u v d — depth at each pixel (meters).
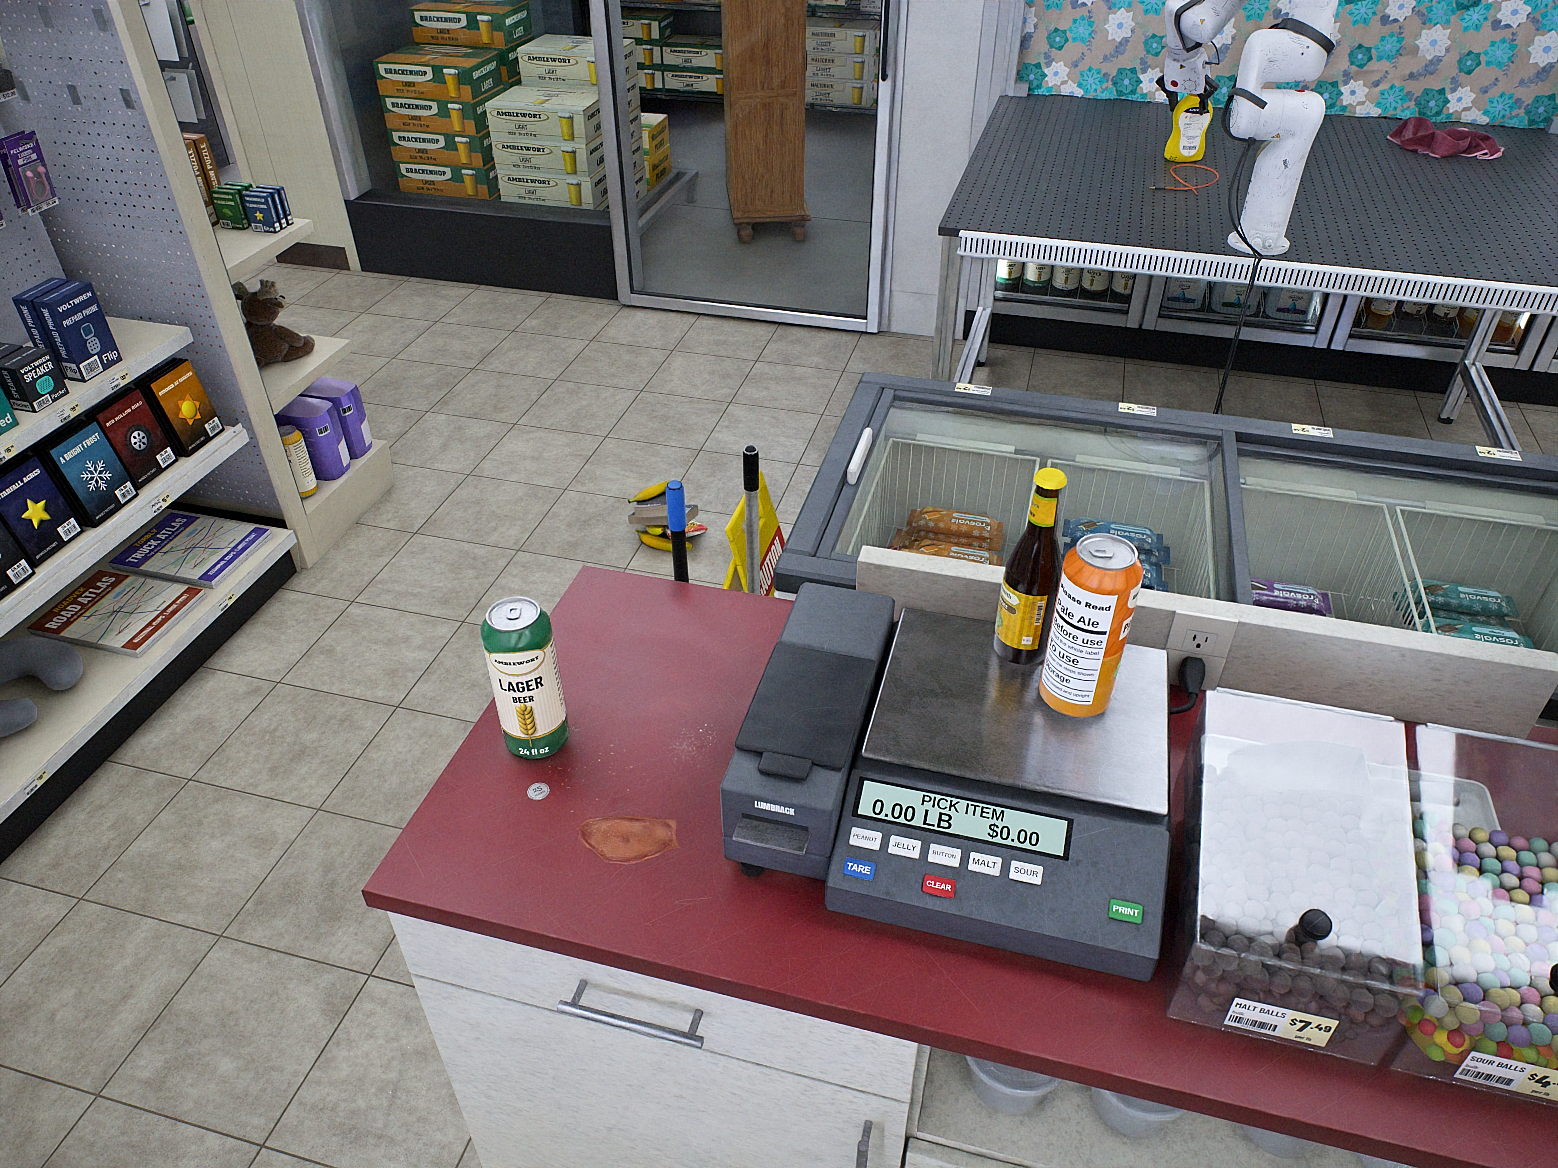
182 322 2.638
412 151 4.447
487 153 4.426
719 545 3.053
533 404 3.687
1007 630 1.179
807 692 1.157
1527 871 1.044
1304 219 2.515
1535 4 2.905
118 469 2.406
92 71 2.290
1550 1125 0.932
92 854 2.226
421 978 1.250
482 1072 1.358
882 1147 1.202
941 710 1.149
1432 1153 0.916
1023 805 1.075
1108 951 1.014
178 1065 1.875
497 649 1.152
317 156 4.312
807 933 1.082
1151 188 2.671
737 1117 1.250
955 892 1.049
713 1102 1.243
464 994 1.245
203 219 2.414
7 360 2.195
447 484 3.302
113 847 2.239
